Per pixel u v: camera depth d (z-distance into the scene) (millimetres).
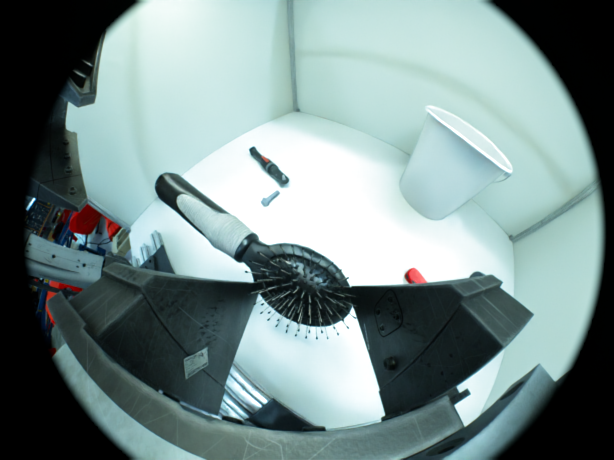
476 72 152
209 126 466
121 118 169
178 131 373
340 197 422
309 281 102
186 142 429
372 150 550
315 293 101
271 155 520
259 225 377
